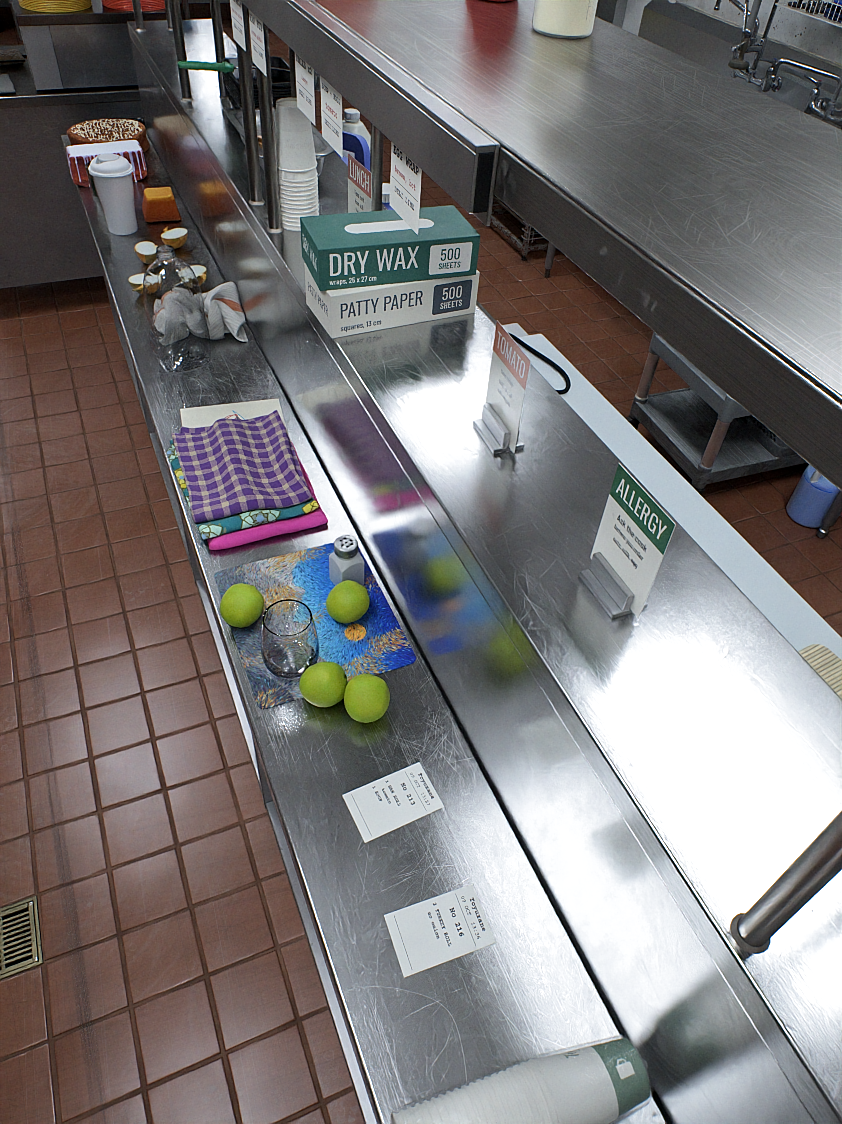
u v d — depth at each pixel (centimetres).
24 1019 167.6
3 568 255.9
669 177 57.8
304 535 145.0
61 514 274.8
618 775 77.4
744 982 65.8
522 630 89.7
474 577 99.0
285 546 142.8
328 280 125.3
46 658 232.3
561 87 72.1
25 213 334.0
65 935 179.7
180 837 197.5
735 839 73.4
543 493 106.4
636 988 85.3
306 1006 172.8
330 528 146.8
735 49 329.5
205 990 173.7
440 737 117.1
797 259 49.2
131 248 220.2
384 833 106.1
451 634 112.6
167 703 224.3
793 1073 62.6
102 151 245.0
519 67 75.9
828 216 54.5
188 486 147.5
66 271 356.3
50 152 322.6
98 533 269.5
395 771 112.7
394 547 127.9
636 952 83.1
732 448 296.6
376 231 127.2
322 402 147.8
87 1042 165.5
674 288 47.3
